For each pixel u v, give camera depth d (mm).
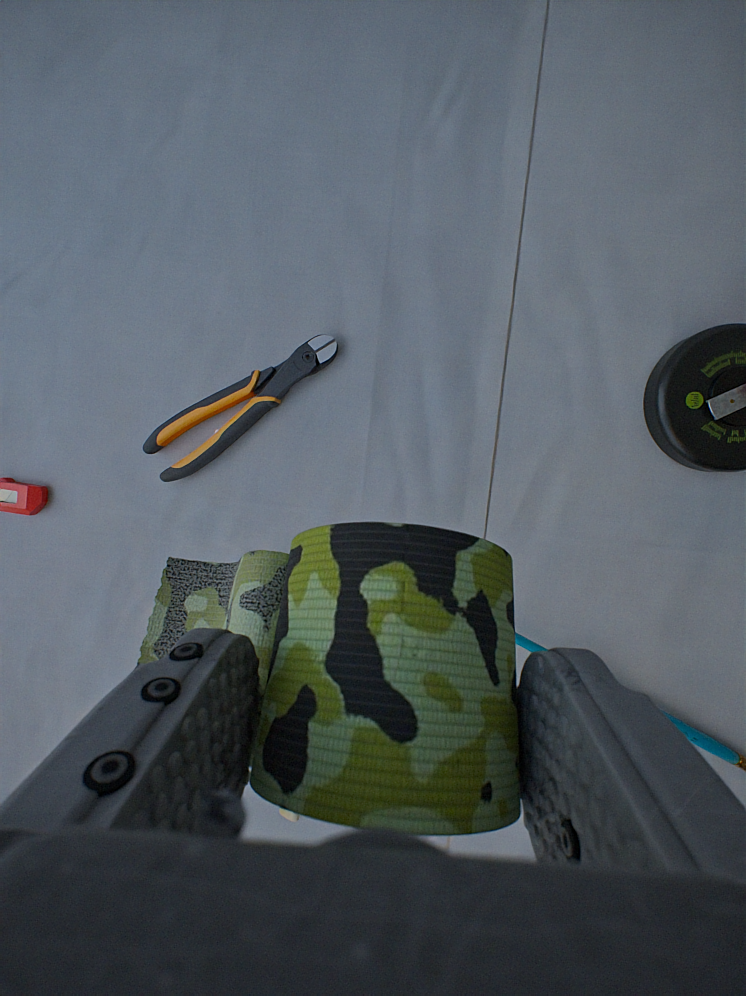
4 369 361
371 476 345
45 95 348
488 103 326
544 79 322
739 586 330
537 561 339
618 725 60
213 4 336
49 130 349
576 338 329
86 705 370
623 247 324
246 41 336
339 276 339
